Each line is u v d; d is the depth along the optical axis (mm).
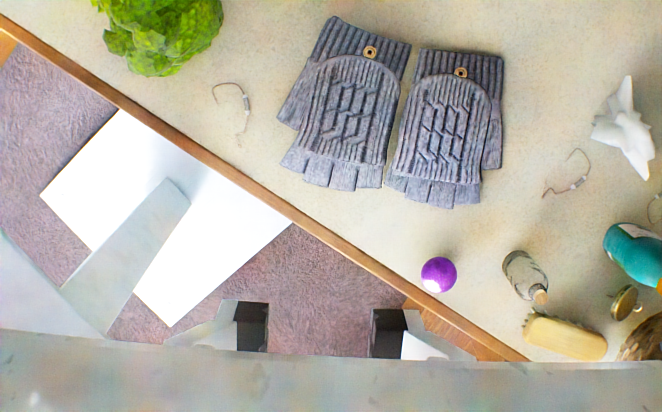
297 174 715
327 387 133
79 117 1572
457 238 744
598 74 685
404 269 754
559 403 131
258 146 704
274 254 1705
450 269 718
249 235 1669
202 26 566
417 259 751
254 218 1654
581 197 731
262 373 136
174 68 624
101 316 972
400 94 689
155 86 679
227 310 184
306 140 681
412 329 181
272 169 713
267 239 1673
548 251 752
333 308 1759
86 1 645
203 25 566
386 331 181
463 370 143
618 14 663
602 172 722
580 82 688
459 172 697
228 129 697
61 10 647
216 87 682
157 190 1505
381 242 743
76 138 1590
